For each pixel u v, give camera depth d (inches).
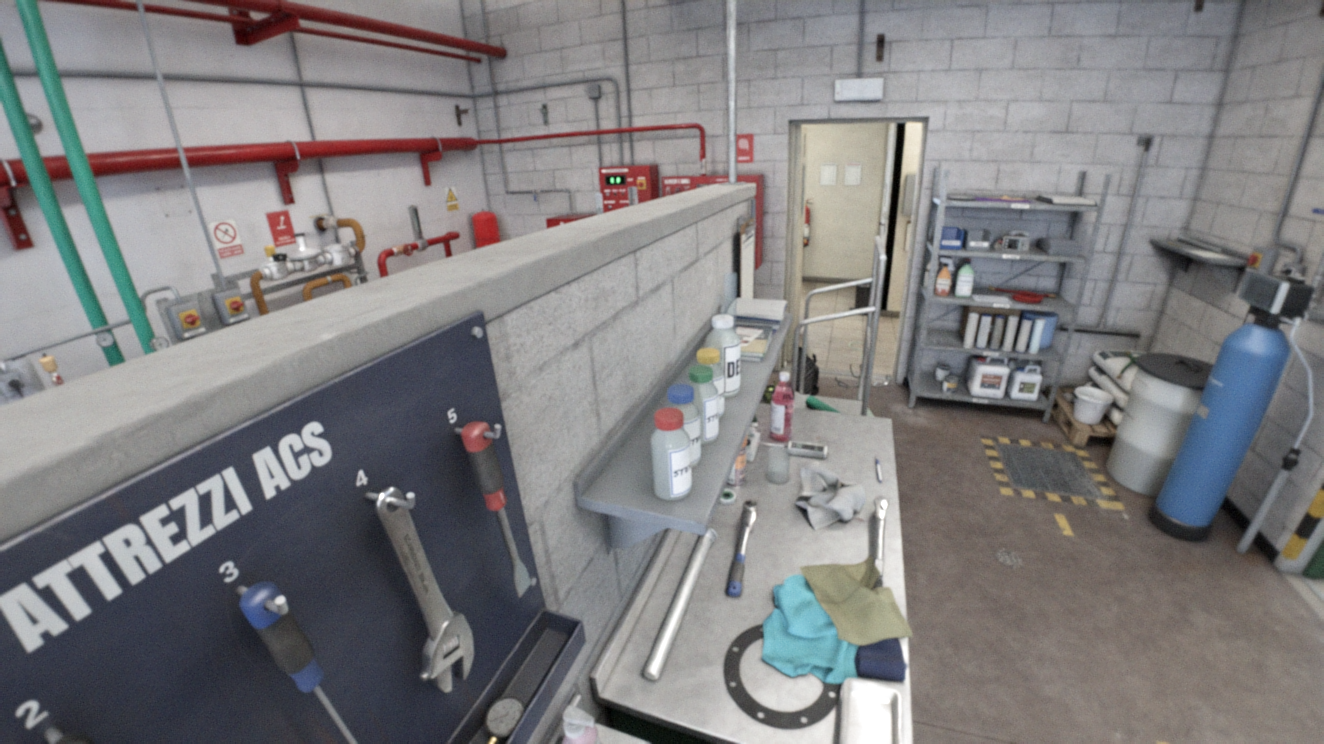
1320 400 74.03
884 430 69.94
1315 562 74.03
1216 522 91.36
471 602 21.78
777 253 158.11
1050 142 120.22
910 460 121.23
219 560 11.74
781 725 33.48
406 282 21.61
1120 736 57.75
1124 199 118.61
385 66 137.56
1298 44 79.54
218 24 95.42
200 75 93.33
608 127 160.88
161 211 91.45
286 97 112.43
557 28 153.35
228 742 11.91
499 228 191.28
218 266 84.14
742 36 136.58
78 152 62.46
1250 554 82.54
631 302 36.70
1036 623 75.67
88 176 64.08
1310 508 73.44
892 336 201.17
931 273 129.20
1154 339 127.35
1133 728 58.38
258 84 105.72
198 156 90.92
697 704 35.45
